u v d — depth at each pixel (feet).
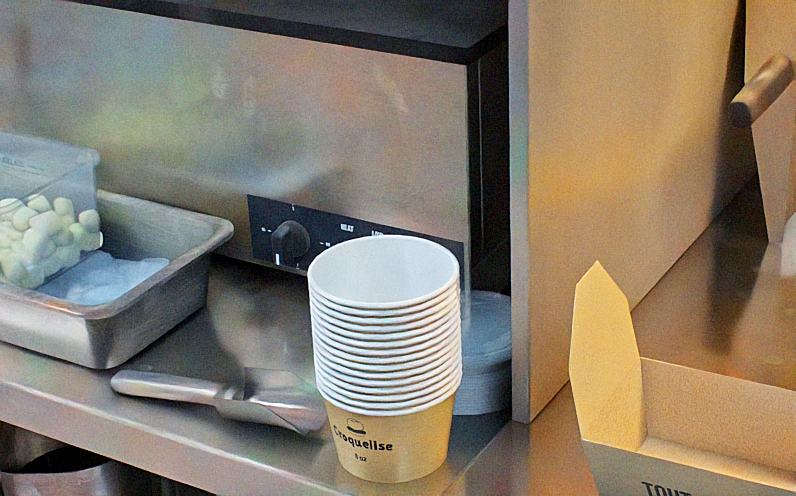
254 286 4.143
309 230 4.003
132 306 3.737
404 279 3.368
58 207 4.137
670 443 3.276
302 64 3.790
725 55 4.034
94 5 4.061
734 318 3.746
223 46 3.900
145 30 4.017
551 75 3.097
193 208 4.194
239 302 4.065
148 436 3.548
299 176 3.946
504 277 3.967
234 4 3.877
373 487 3.293
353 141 3.806
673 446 3.265
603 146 3.417
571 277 3.407
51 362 3.826
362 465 3.298
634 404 3.243
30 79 4.322
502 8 3.756
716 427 3.225
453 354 3.238
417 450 3.269
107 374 3.762
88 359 3.757
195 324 3.968
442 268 3.291
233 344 3.867
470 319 3.680
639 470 2.984
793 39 3.908
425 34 3.605
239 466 3.424
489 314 3.698
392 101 3.693
